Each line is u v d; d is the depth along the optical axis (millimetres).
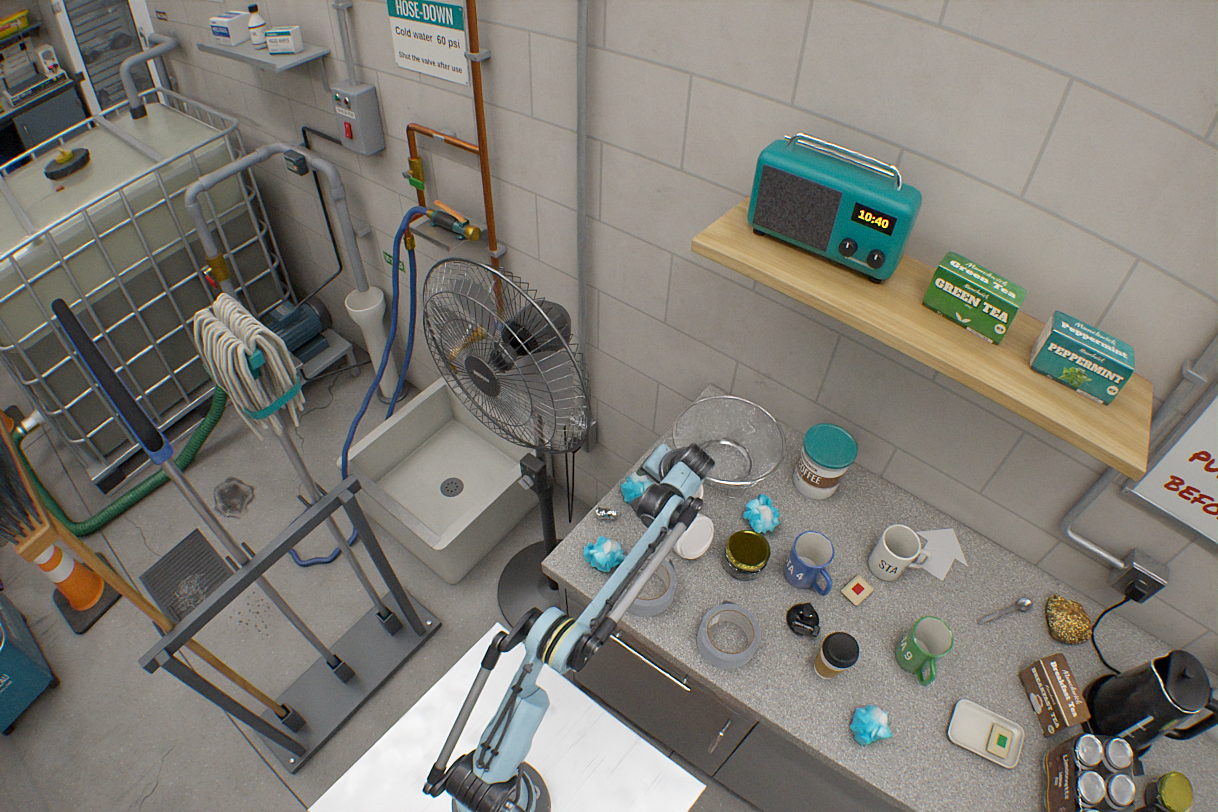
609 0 1083
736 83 1053
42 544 681
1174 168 703
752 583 1232
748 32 978
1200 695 854
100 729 1659
